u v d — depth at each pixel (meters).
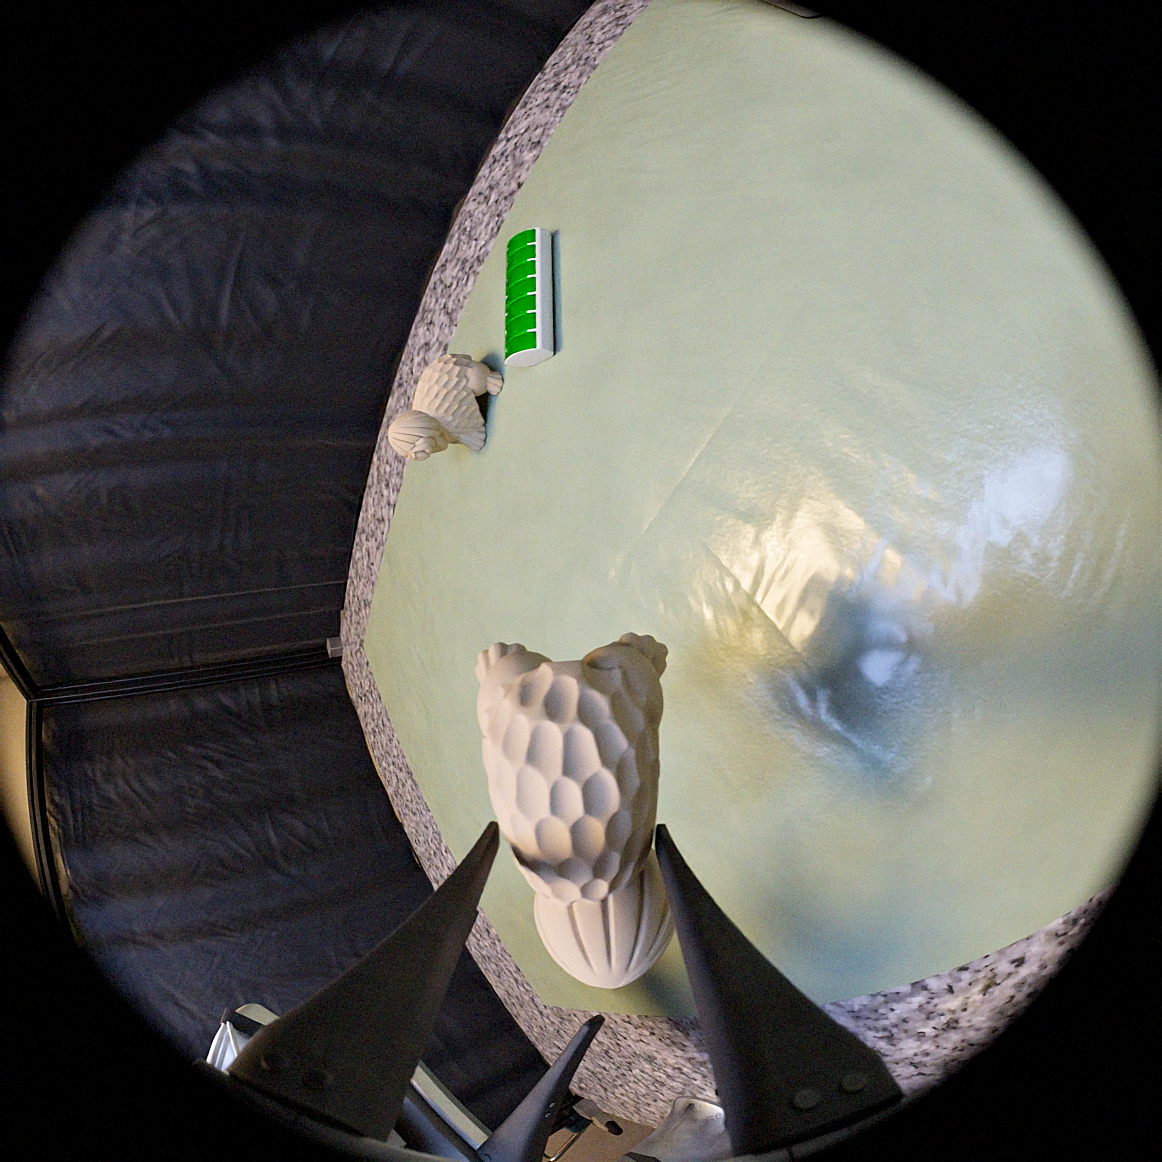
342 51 0.206
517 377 0.408
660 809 0.325
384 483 0.702
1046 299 0.102
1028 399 0.127
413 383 0.596
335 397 0.628
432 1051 0.524
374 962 0.061
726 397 0.256
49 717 0.495
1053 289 0.096
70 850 0.368
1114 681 0.100
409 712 0.709
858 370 0.193
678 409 0.283
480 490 0.472
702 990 0.062
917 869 0.177
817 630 0.230
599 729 0.114
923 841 0.177
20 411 0.240
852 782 0.214
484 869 0.114
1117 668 0.099
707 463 0.273
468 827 0.598
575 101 0.302
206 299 0.377
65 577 0.454
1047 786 0.125
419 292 0.570
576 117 0.306
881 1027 0.166
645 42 0.219
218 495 0.610
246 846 0.663
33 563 0.385
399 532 0.659
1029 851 0.125
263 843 0.690
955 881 0.157
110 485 0.446
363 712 0.964
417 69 0.281
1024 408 0.130
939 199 0.126
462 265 0.480
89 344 0.285
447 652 0.567
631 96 0.253
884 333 0.178
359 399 0.658
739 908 0.271
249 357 0.489
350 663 0.998
